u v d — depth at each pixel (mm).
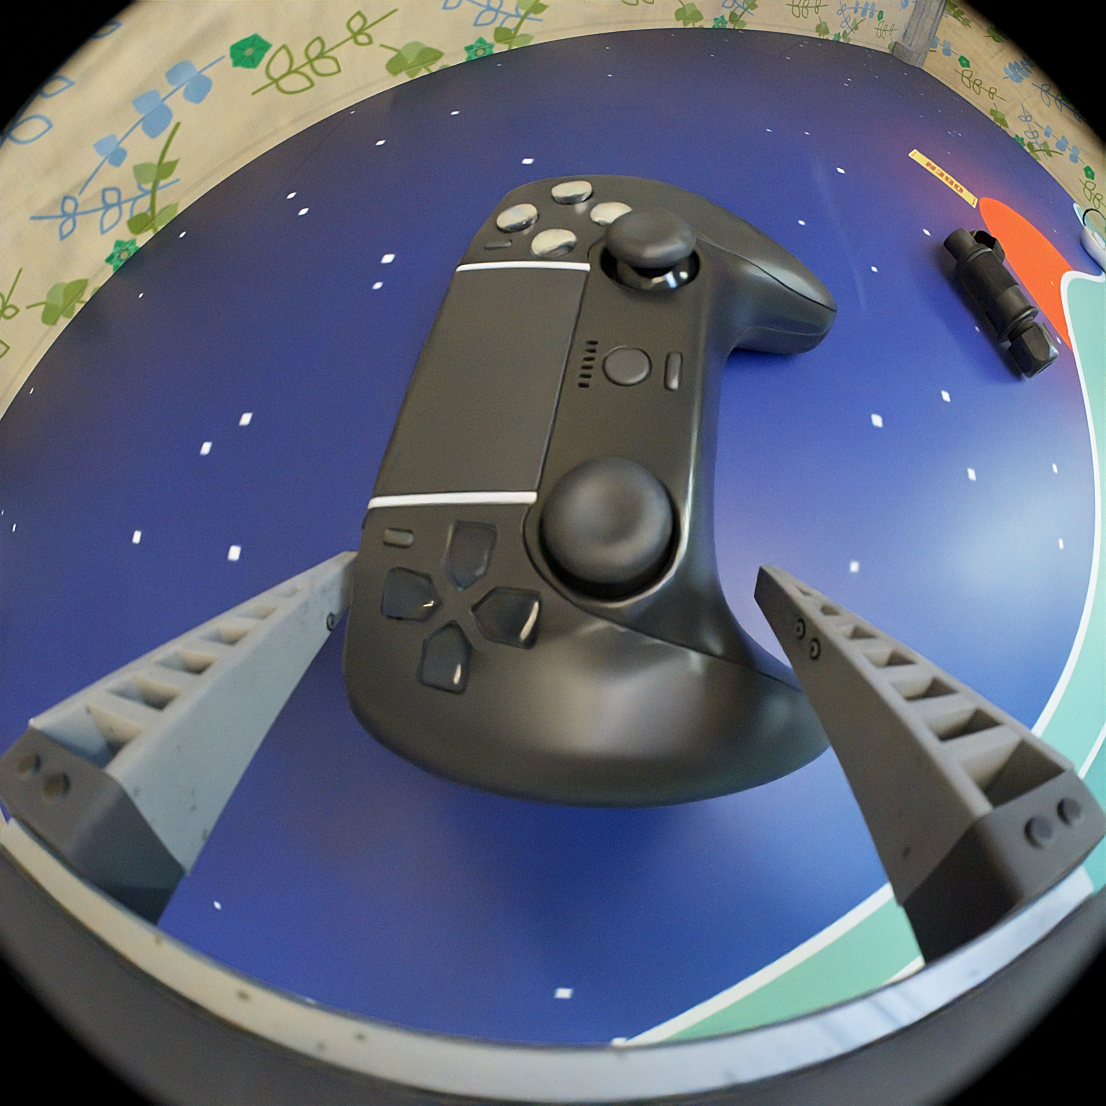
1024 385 140
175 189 171
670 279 90
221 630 66
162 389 150
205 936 99
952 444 133
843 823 107
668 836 110
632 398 83
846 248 156
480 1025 95
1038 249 173
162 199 169
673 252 82
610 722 74
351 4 126
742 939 100
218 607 128
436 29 176
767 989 94
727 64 212
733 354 142
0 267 96
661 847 109
